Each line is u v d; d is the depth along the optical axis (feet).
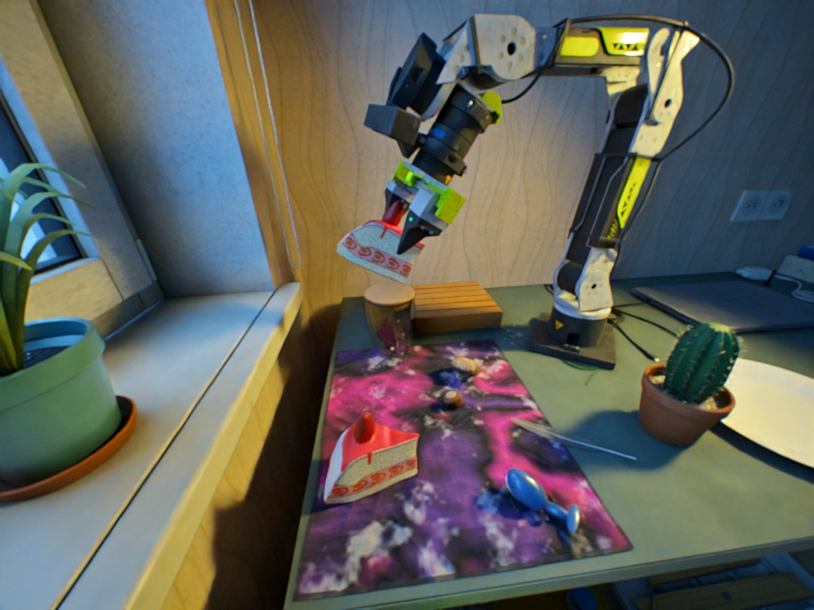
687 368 1.164
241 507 1.308
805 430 1.317
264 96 1.992
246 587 1.297
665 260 2.960
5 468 0.715
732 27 2.137
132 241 1.550
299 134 2.161
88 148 1.340
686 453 1.240
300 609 0.843
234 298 1.823
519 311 2.378
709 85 2.293
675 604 2.116
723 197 2.722
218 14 1.421
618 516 1.035
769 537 0.965
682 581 2.292
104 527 0.695
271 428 1.707
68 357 0.727
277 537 1.675
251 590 1.339
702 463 1.199
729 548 0.942
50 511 0.729
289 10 1.857
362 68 2.027
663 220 2.763
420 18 1.940
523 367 1.763
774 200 2.756
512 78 1.108
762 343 1.910
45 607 0.569
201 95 1.438
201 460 0.846
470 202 2.507
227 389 1.104
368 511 1.070
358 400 1.557
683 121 2.392
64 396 0.737
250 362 1.246
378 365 1.811
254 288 1.904
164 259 1.765
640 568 0.921
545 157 2.407
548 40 1.097
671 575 2.262
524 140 2.335
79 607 0.569
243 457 1.359
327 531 1.016
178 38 1.338
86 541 0.669
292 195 2.339
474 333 2.108
